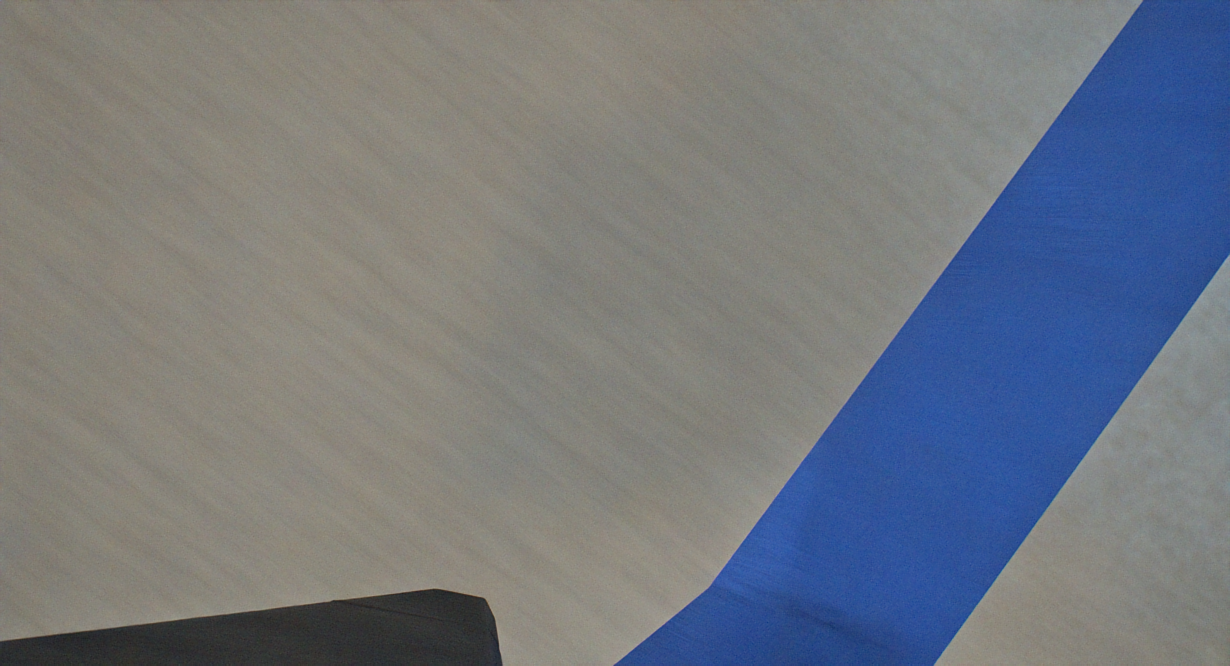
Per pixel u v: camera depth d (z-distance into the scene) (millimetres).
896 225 227
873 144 226
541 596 224
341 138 217
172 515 217
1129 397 232
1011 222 178
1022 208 178
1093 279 161
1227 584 235
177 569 218
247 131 216
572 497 223
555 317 222
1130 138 171
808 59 224
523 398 222
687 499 225
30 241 213
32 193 213
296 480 219
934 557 153
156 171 214
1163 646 235
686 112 222
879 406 175
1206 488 234
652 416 224
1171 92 170
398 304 219
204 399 217
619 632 225
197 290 216
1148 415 232
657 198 222
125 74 213
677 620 177
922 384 172
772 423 226
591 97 221
